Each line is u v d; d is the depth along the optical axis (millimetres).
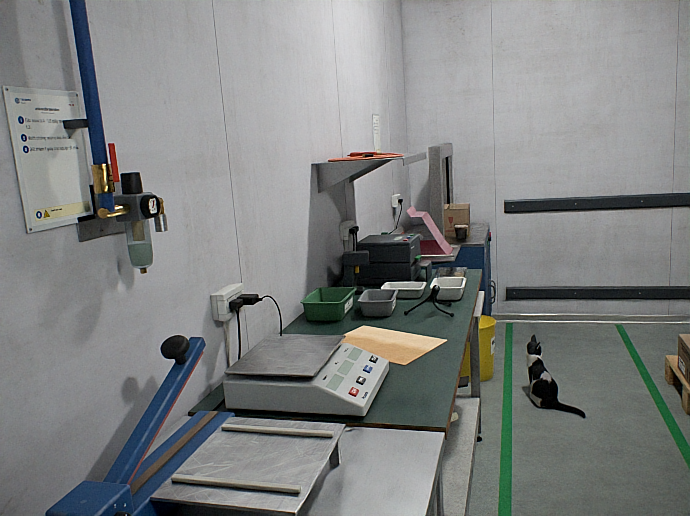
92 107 1028
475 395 2722
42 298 994
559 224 4244
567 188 4182
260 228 1849
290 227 2095
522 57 4089
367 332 1888
